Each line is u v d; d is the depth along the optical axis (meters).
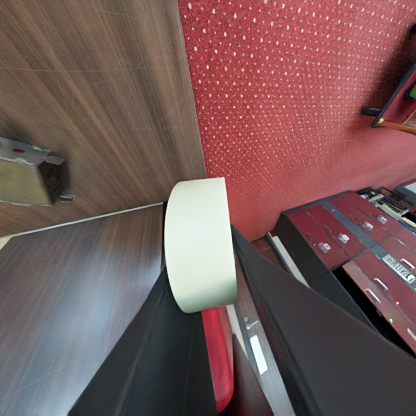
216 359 0.115
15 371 0.097
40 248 0.158
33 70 0.096
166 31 0.107
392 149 2.030
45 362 0.101
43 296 0.127
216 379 0.108
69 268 0.145
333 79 0.911
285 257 2.062
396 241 1.725
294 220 1.861
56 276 0.139
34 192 0.123
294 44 0.699
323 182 1.889
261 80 0.751
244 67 0.683
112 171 0.160
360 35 0.791
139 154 0.159
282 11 0.601
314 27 0.683
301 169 1.474
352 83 0.989
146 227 0.186
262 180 1.345
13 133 0.112
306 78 0.838
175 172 0.192
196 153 0.185
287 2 0.588
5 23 0.082
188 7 0.500
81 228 0.179
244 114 0.841
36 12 0.084
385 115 1.057
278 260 2.109
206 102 0.722
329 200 2.203
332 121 1.169
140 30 0.102
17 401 0.089
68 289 0.132
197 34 0.552
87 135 0.130
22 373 0.097
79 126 0.124
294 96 0.887
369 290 1.156
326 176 1.804
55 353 0.104
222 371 0.111
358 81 0.997
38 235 0.169
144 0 0.095
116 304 0.127
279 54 0.703
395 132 1.719
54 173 0.134
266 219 1.989
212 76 0.659
